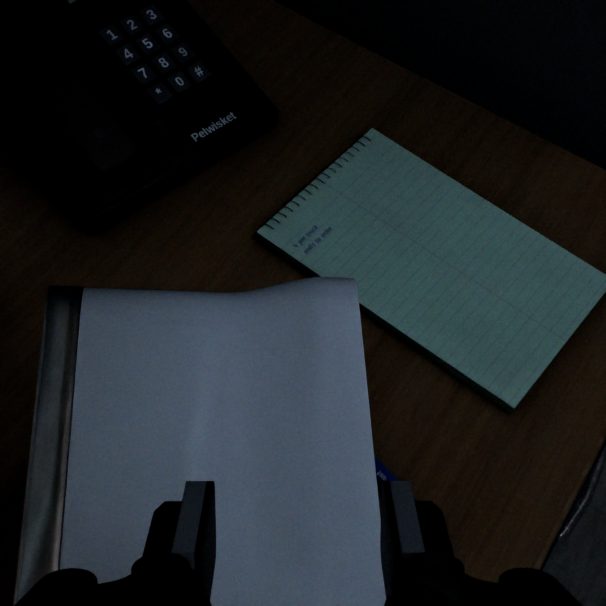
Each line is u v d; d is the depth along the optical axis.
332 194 0.871
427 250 0.850
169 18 0.901
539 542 0.729
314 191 0.870
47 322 0.517
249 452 0.491
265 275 0.826
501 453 0.764
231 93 0.892
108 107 0.811
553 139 1.008
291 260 0.833
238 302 0.542
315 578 0.454
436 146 0.929
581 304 0.839
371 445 0.490
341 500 0.473
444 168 0.915
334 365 0.512
